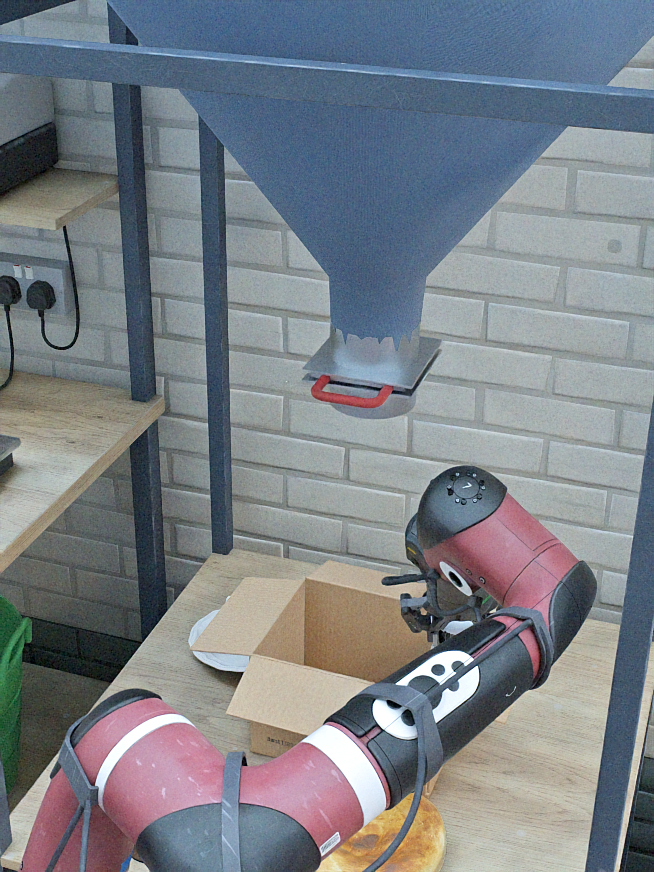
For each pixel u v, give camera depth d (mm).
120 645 2640
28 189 2053
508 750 1892
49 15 2085
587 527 2175
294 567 2306
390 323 1568
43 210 1962
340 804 1066
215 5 1183
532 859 1707
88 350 2346
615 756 1307
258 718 1732
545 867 1695
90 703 2578
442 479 1282
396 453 2232
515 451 2152
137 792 1072
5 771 2306
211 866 1018
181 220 2168
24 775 2396
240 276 2177
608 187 1911
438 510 1271
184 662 2063
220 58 1124
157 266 2221
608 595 2215
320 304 2151
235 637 1855
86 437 2151
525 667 1171
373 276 1515
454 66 1203
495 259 2019
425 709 1101
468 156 1336
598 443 2100
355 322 1572
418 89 1078
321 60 1200
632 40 1286
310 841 1046
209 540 2445
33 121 2063
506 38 1184
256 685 1767
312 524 2353
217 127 1404
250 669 1786
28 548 2604
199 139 1997
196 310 2233
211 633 1874
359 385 1596
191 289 2219
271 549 2407
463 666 1143
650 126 1030
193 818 1036
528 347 2067
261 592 1957
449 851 1717
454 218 1442
